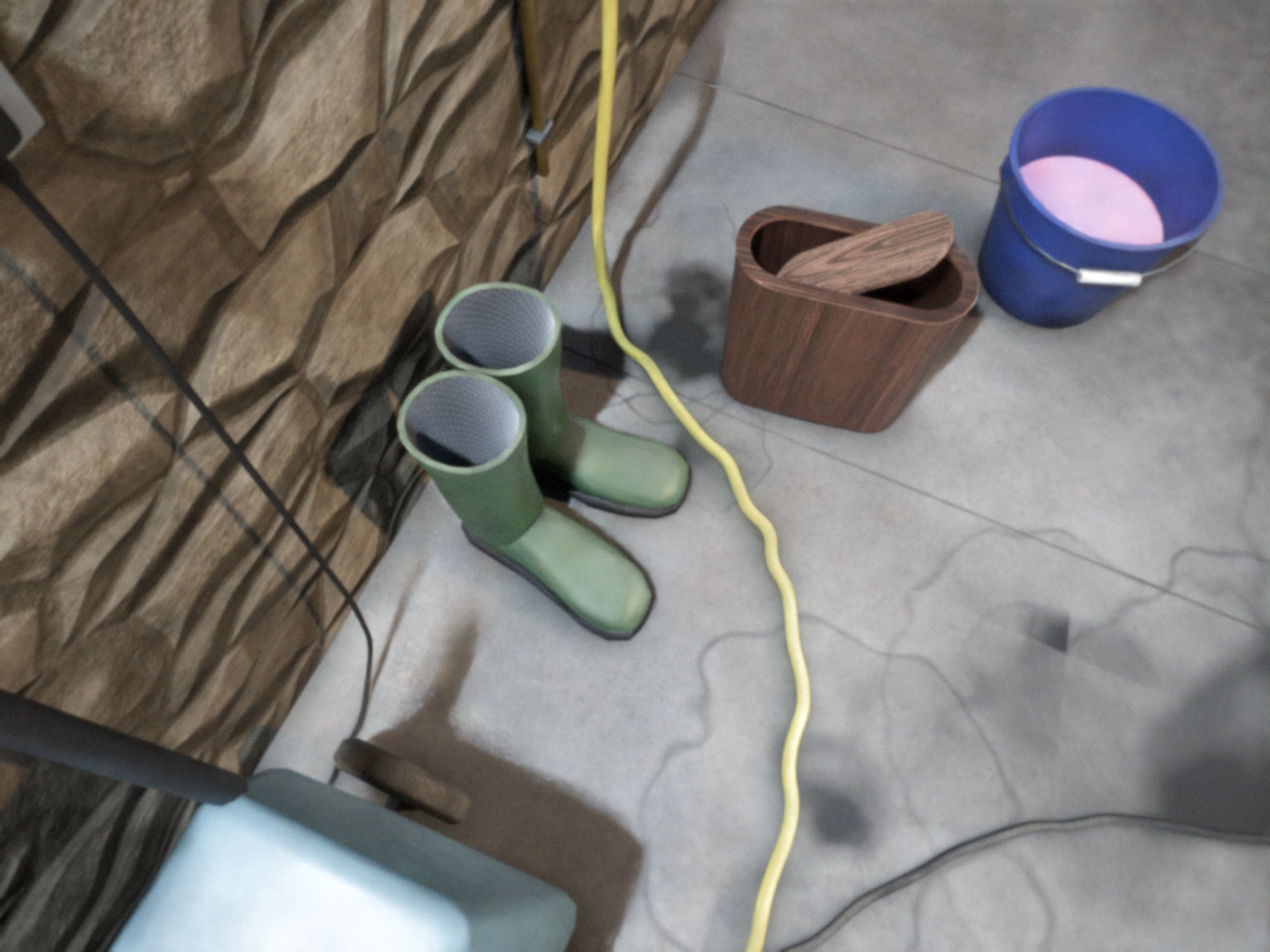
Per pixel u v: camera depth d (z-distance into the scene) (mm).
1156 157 1399
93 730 526
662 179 1604
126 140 621
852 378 1279
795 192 1597
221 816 690
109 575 779
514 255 1331
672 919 1137
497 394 1034
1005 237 1392
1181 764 1222
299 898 674
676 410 1405
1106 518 1362
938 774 1211
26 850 822
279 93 741
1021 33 1761
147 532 804
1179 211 1375
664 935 1129
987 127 1665
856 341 1198
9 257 574
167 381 752
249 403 869
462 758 1209
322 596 1181
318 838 696
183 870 674
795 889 1153
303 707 1232
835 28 1758
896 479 1381
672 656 1268
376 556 1293
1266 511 1371
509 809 1185
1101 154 1448
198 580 906
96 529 742
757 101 1680
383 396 1120
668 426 1410
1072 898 1154
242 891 672
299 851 687
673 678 1256
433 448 1100
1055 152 1455
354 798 812
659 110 1667
